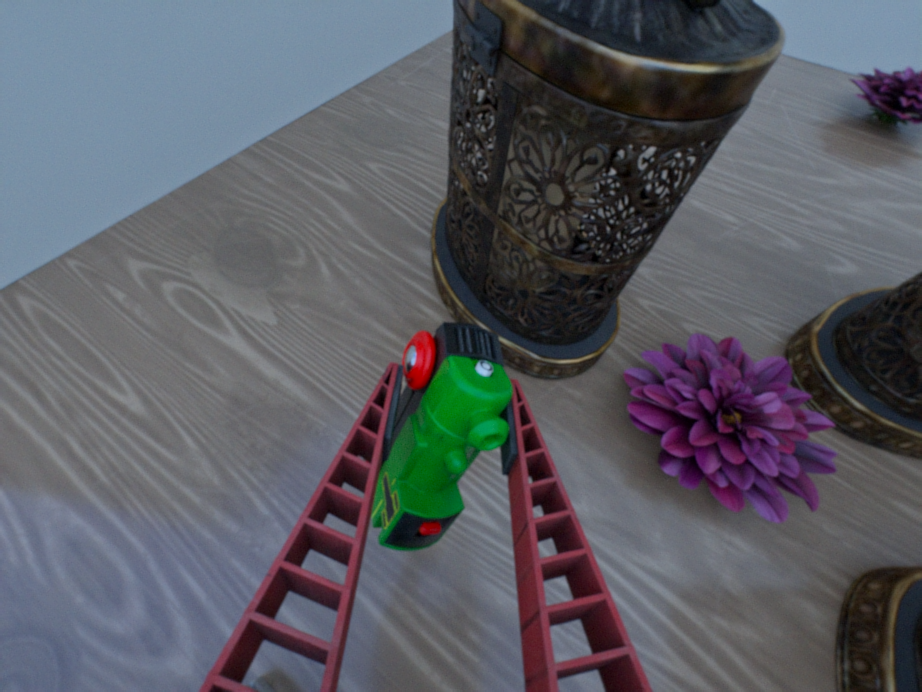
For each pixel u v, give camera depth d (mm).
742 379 275
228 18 392
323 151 480
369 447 114
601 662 79
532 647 82
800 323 365
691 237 421
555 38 156
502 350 317
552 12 159
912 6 553
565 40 153
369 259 390
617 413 313
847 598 249
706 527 271
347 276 378
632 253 224
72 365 320
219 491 273
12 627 231
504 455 122
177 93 390
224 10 386
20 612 234
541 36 160
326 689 67
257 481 277
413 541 141
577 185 189
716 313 368
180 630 232
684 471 264
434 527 134
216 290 364
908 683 204
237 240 398
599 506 276
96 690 217
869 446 305
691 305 373
